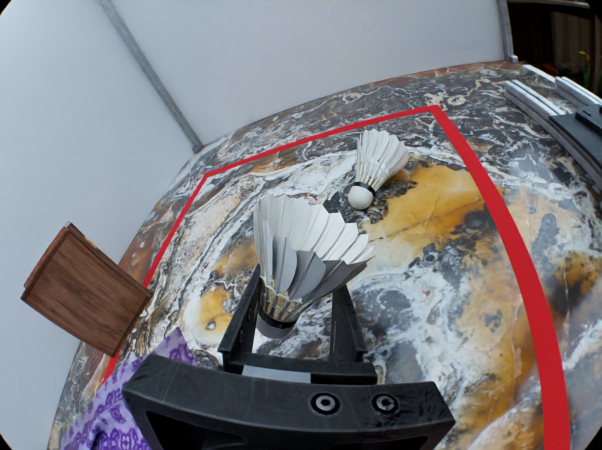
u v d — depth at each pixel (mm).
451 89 389
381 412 56
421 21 411
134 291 302
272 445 52
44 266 195
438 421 50
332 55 520
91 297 247
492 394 107
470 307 156
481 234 189
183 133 707
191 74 586
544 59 905
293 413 55
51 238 319
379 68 524
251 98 632
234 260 305
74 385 255
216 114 678
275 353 199
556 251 139
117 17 426
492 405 102
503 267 160
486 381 115
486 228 190
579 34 631
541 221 163
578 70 800
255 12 455
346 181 321
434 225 220
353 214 275
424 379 138
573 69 819
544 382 90
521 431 78
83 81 383
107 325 263
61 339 293
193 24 477
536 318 121
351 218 273
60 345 287
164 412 51
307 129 489
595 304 94
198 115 684
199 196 484
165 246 407
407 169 288
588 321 92
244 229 340
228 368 77
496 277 159
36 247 287
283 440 51
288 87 598
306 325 207
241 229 343
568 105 225
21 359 205
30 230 279
